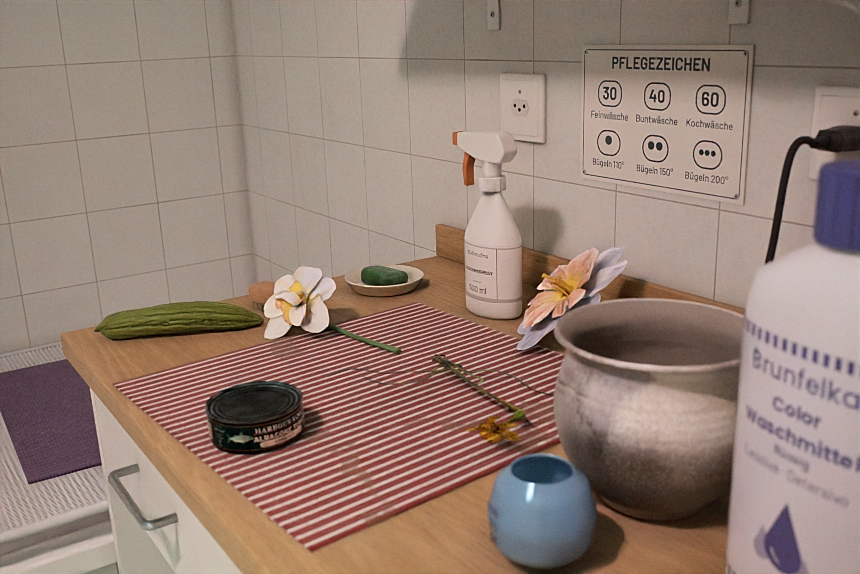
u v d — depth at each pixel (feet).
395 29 4.500
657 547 1.950
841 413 1.442
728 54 2.876
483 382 2.874
